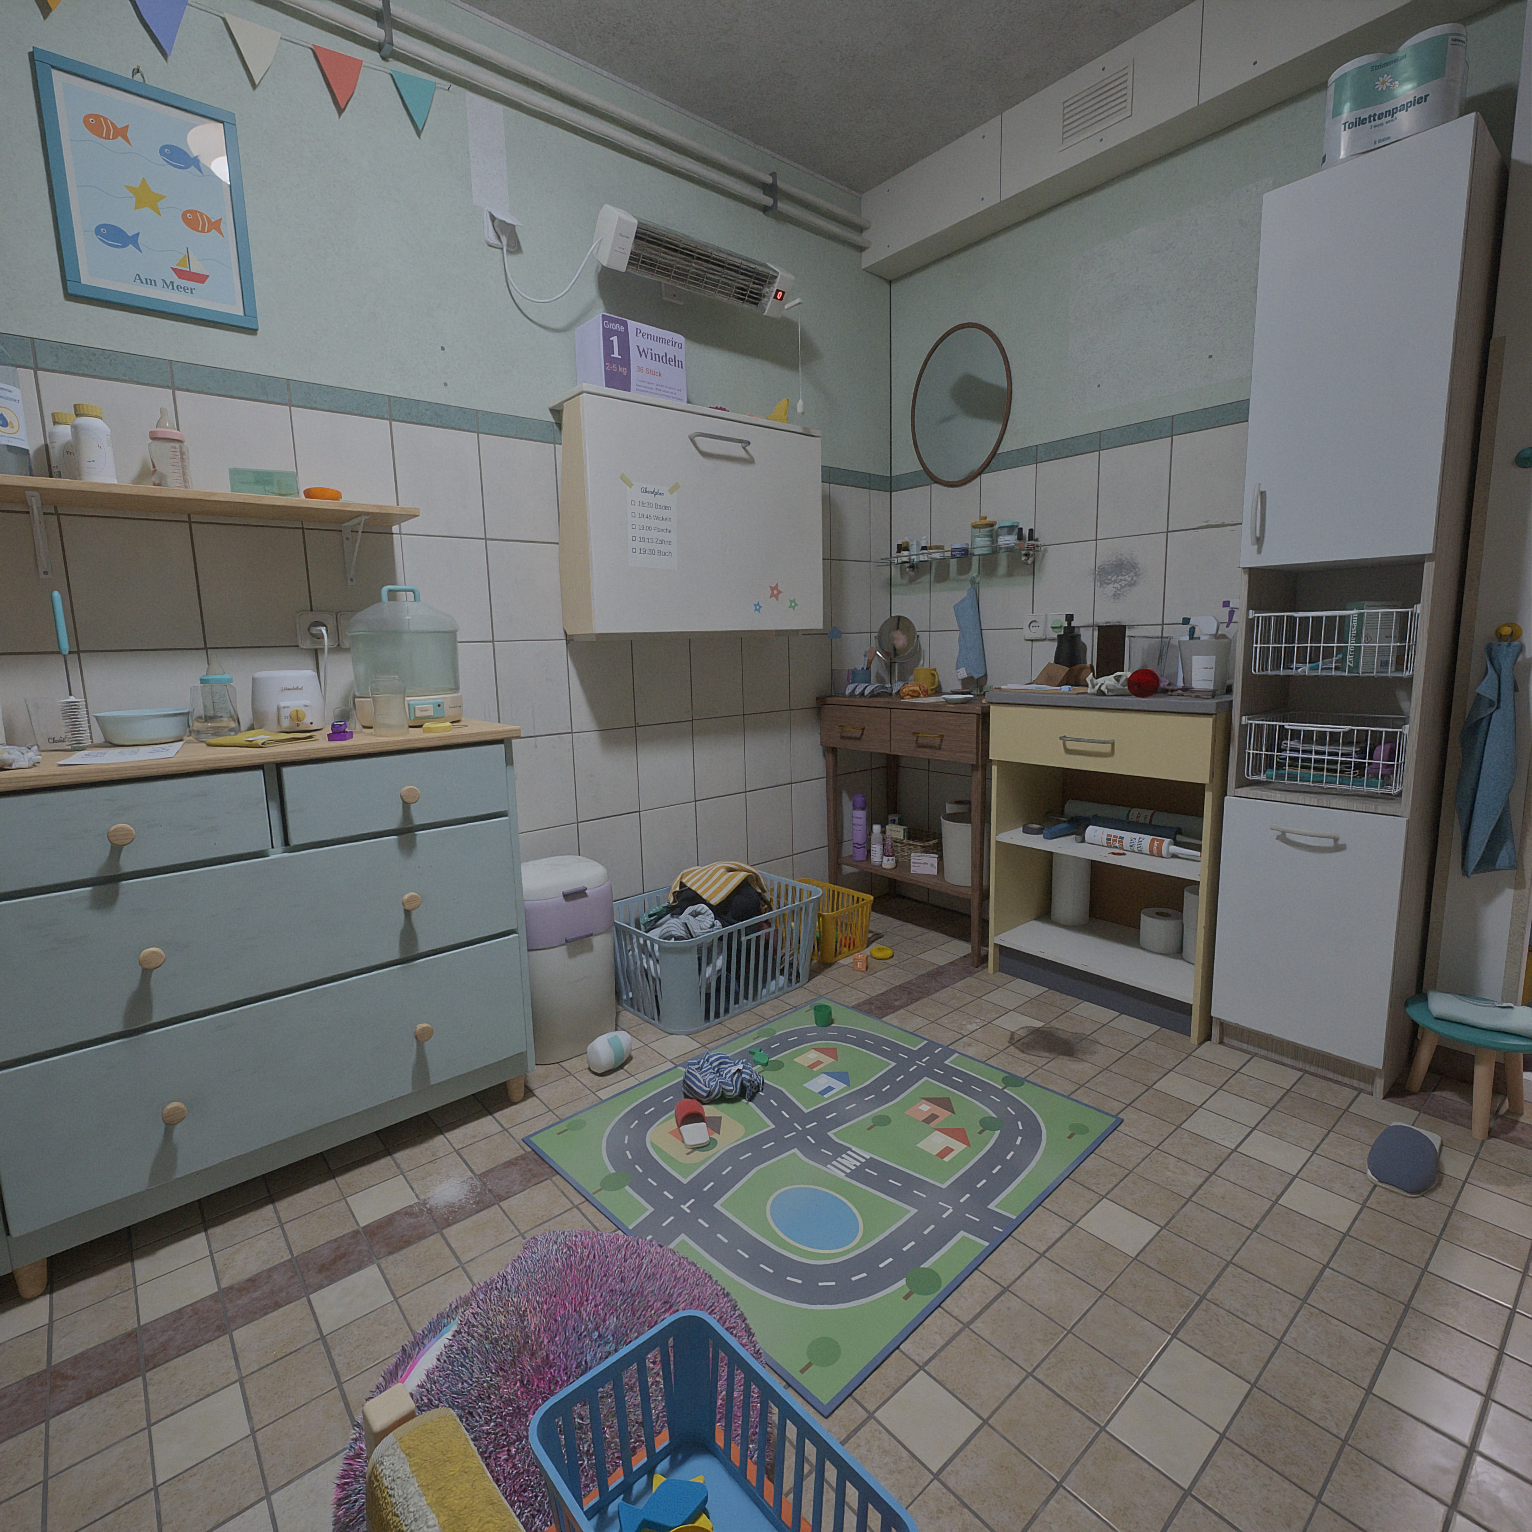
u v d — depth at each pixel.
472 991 1.661
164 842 1.301
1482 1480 0.955
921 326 2.758
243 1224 1.435
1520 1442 0.998
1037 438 2.485
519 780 2.127
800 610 2.456
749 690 2.604
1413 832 1.661
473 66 1.880
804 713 2.772
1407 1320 1.176
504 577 2.047
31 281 1.439
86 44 1.455
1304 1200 1.426
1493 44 1.638
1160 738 1.926
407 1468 0.501
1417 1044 1.830
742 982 2.167
